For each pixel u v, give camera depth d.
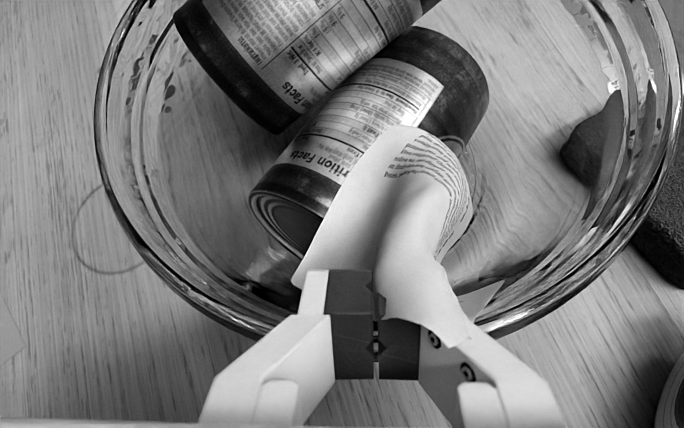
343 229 0.170
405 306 0.083
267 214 0.215
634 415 0.214
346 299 0.091
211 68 0.181
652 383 0.218
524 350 0.231
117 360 0.254
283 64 0.183
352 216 0.172
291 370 0.079
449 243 0.189
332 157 0.183
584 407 0.218
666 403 0.208
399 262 0.096
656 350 0.223
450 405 0.083
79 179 0.302
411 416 0.226
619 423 0.214
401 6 0.184
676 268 0.222
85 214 0.291
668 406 0.205
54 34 0.355
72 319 0.266
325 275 0.098
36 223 0.294
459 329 0.078
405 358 0.091
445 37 0.213
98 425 0.058
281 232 0.226
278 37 0.177
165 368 0.249
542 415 0.063
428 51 0.209
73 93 0.330
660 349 0.223
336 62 0.191
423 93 0.199
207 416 0.066
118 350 0.256
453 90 0.206
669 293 0.232
